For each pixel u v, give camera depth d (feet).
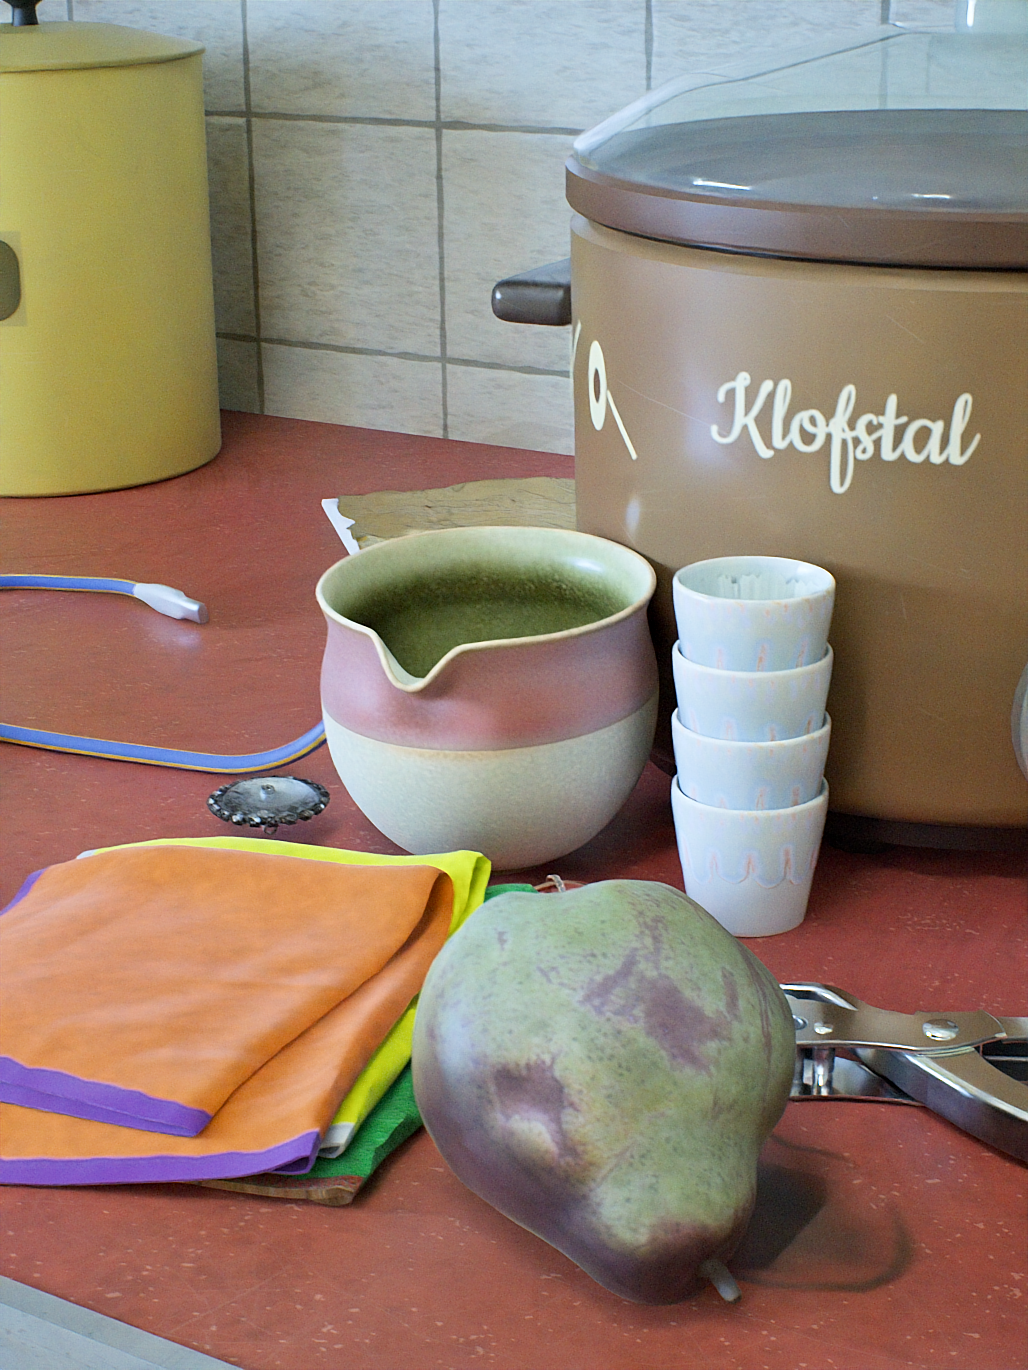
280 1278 1.547
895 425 1.962
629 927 1.509
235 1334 1.489
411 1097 1.716
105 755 2.427
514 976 1.491
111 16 3.835
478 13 3.481
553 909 1.529
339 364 3.795
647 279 2.078
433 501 3.339
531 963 1.495
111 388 3.395
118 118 3.292
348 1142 1.648
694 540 2.107
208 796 2.338
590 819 2.091
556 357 3.580
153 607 2.902
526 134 3.497
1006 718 2.025
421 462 3.586
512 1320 1.500
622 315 2.125
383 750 2.045
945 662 2.017
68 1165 1.657
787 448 2.013
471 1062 1.480
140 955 1.876
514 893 1.567
